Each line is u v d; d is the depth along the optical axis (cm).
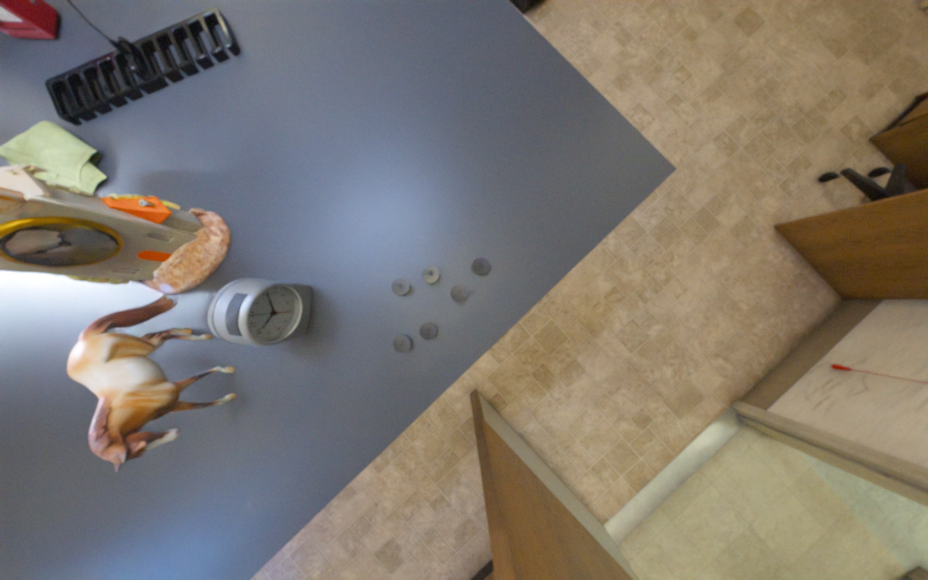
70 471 36.1
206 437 36.2
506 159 37.9
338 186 37.8
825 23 120.7
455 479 111.9
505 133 38.1
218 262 36.9
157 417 27.4
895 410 79.6
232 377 36.6
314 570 110.3
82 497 35.9
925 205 80.5
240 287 26.9
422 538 110.9
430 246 37.4
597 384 113.6
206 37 38.8
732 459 112.1
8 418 36.4
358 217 37.6
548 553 49.7
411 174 37.9
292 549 110.7
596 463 112.1
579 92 38.4
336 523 111.2
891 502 111.2
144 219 29.0
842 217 96.9
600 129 38.1
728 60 120.0
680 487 111.6
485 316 36.9
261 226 37.5
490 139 38.1
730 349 114.2
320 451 36.1
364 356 36.7
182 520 35.8
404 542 110.8
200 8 39.0
